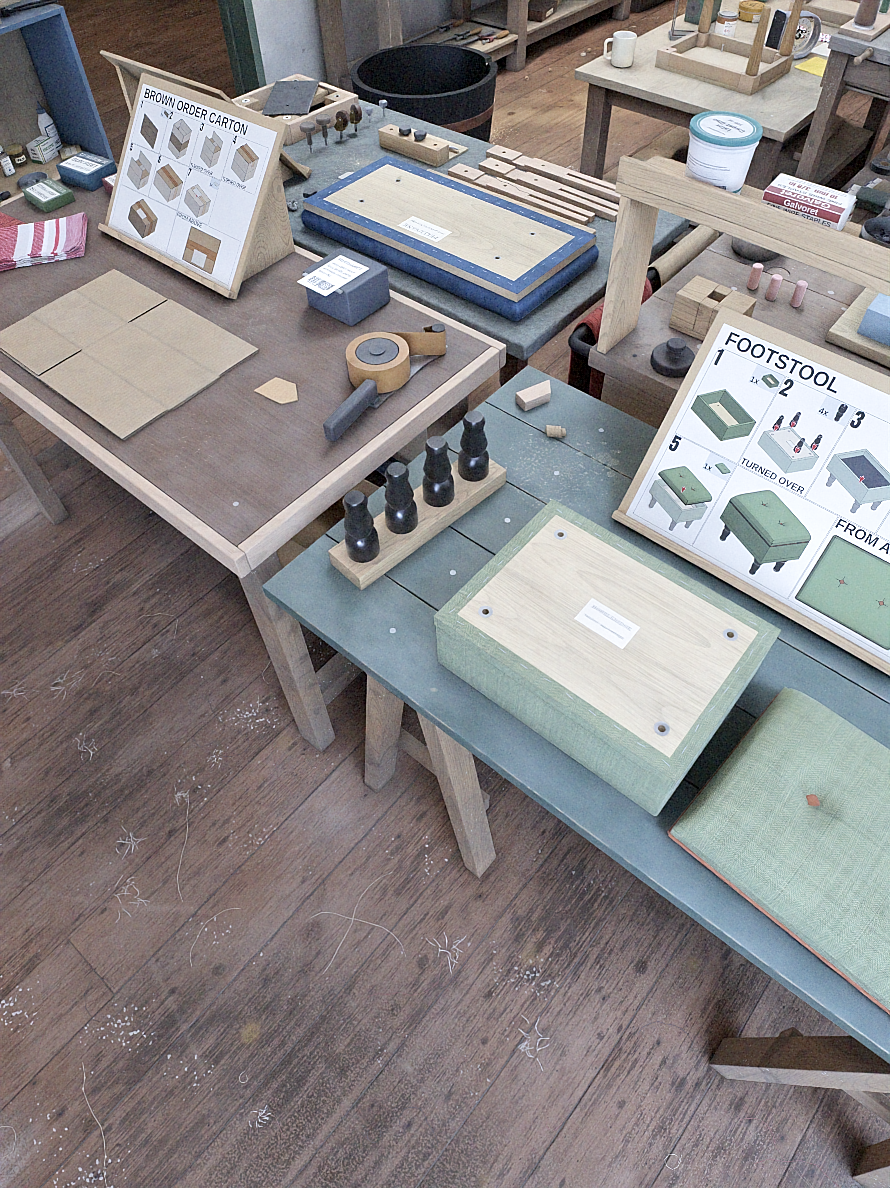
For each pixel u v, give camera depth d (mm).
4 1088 1422
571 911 1608
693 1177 1328
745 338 1046
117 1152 1362
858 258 972
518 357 1501
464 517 1192
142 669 1973
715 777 893
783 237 1019
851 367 985
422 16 4133
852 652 1017
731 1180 1323
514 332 1499
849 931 767
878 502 989
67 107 2853
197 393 1344
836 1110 1381
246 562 1148
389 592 1111
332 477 1220
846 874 793
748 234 1048
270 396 1334
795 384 1022
